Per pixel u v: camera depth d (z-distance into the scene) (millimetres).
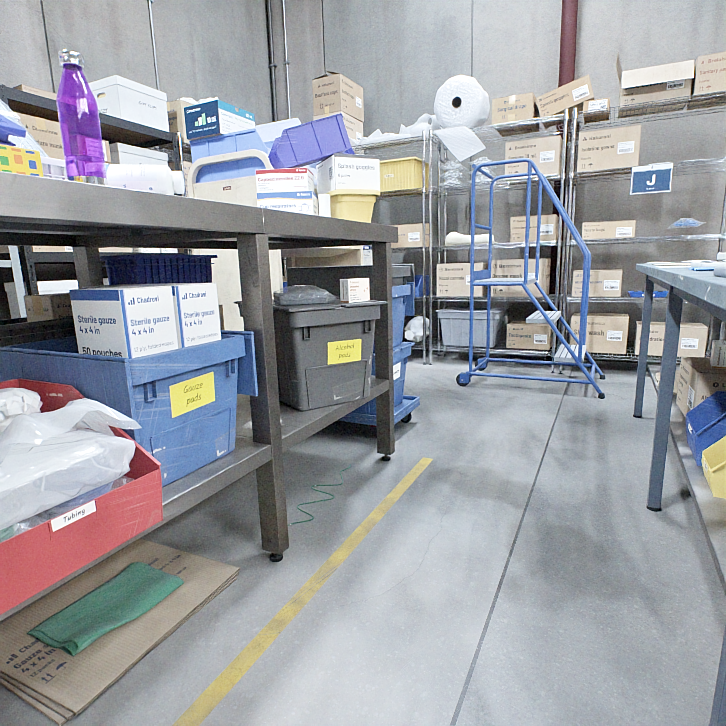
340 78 4163
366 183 1890
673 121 3687
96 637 1141
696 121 3624
